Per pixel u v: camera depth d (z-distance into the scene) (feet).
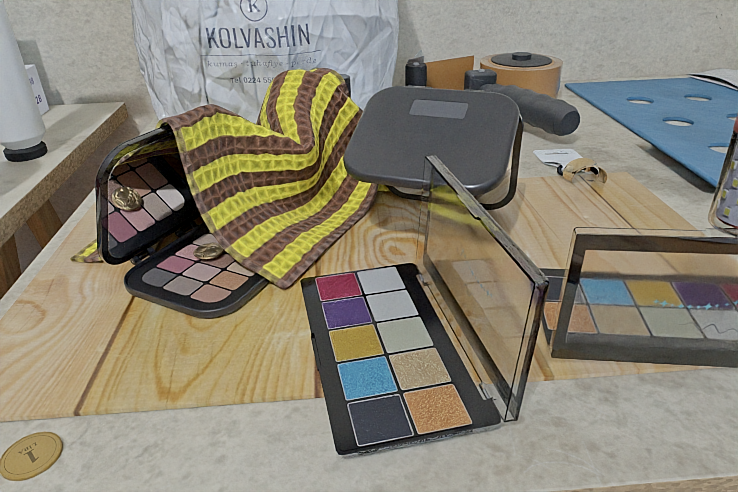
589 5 2.582
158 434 0.887
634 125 2.051
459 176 1.159
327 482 0.802
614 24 2.634
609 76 2.759
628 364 0.978
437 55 2.646
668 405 0.909
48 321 1.134
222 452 0.853
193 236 1.389
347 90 1.593
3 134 1.886
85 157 2.145
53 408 0.927
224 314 1.124
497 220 1.454
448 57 2.654
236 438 0.876
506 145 1.186
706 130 1.983
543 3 2.563
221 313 1.119
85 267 1.311
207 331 1.091
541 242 1.351
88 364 1.018
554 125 1.877
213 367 1.002
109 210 1.116
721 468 0.804
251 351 1.036
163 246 1.386
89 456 0.854
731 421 0.877
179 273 1.243
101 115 2.413
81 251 1.359
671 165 1.763
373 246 1.357
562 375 0.959
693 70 2.776
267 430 0.888
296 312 1.136
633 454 0.829
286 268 1.239
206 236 1.388
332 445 0.859
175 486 0.804
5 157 1.970
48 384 0.976
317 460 0.836
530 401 0.925
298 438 0.872
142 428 0.899
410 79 2.298
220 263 1.275
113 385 0.970
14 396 0.953
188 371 0.995
